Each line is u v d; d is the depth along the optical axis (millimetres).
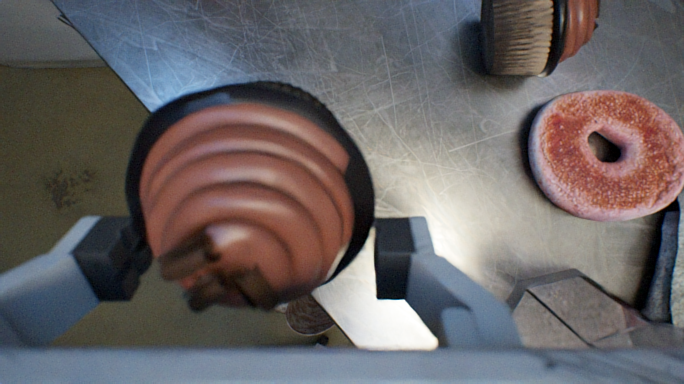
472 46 268
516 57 224
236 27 277
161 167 84
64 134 1294
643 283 264
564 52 222
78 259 93
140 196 96
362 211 100
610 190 238
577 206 241
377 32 272
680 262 240
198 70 279
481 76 268
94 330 1295
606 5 263
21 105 1301
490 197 269
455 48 269
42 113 1297
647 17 262
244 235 76
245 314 1267
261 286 80
